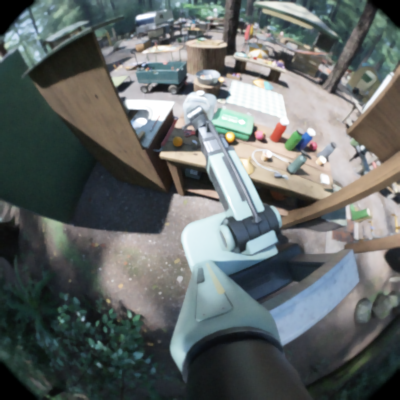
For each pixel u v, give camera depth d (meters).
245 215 0.388
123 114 0.636
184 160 0.956
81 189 1.575
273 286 0.467
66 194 1.335
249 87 2.604
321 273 0.251
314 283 0.232
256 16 6.948
